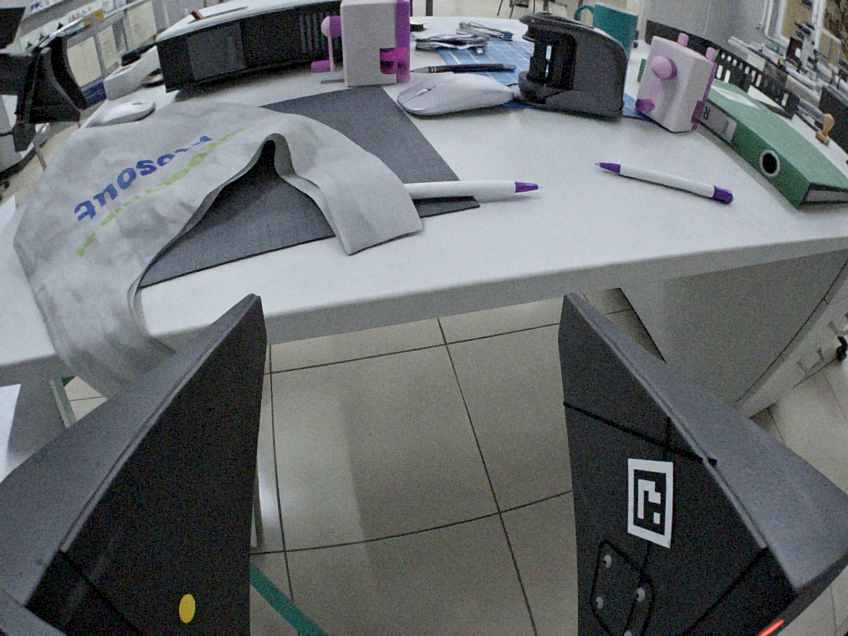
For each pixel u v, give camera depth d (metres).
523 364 1.093
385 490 0.880
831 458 0.814
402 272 0.230
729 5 2.983
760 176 0.348
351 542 0.802
